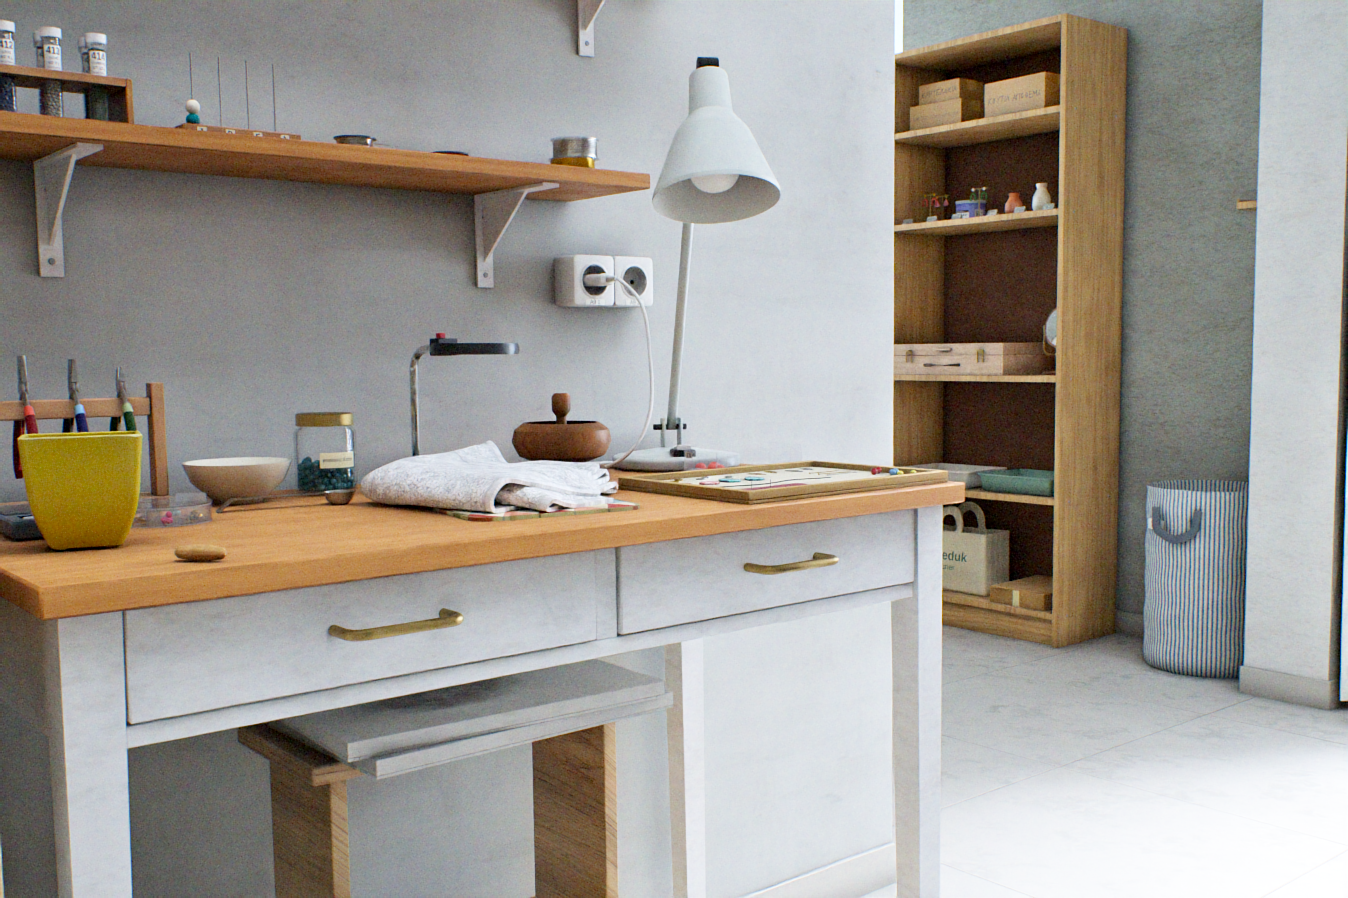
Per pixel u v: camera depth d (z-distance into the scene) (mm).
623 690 1384
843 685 2092
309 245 1485
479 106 1612
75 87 1237
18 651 1005
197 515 1214
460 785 1654
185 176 1393
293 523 1175
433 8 1564
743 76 1879
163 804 1419
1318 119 3120
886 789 2174
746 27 1877
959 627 4171
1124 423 4010
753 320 1921
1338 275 3107
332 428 1516
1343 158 3082
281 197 1461
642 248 1784
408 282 1565
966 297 4414
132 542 1066
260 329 1455
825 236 2004
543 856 1604
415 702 1339
